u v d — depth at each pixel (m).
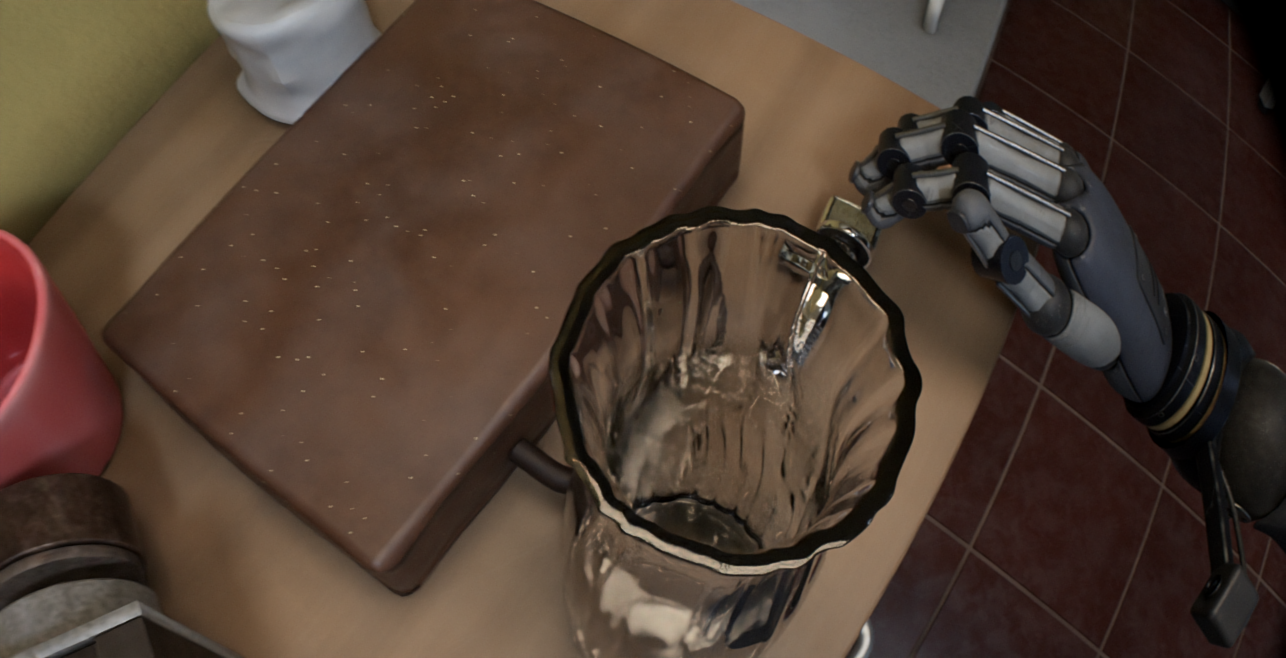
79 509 0.338
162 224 0.466
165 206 0.470
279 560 0.380
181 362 0.370
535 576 0.345
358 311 0.354
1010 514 0.891
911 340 0.323
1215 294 0.830
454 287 0.345
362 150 0.381
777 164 0.371
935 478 0.301
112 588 0.324
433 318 0.343
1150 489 0.809
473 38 0.387
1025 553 0.866
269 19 0.395
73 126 0.488
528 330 0.329
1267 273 0.786
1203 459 0.231
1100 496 0.842
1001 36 1.104
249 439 0.348
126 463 0.420
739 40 0.401
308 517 0.331
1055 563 0.844
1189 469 0.246
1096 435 0.869
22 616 0.315
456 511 0.335
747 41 0.399
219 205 0.395
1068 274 0.240
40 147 0.479
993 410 0.943
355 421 0.337
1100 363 0.248
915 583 0.915
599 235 0.333
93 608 0.316
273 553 0.382
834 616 0.299
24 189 0.487
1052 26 1.072
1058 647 0.806
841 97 0.372
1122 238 0.231
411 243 0.357
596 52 0.364
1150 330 0.233
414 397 0.334
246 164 0.463
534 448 0.334
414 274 0.352
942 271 0.327
